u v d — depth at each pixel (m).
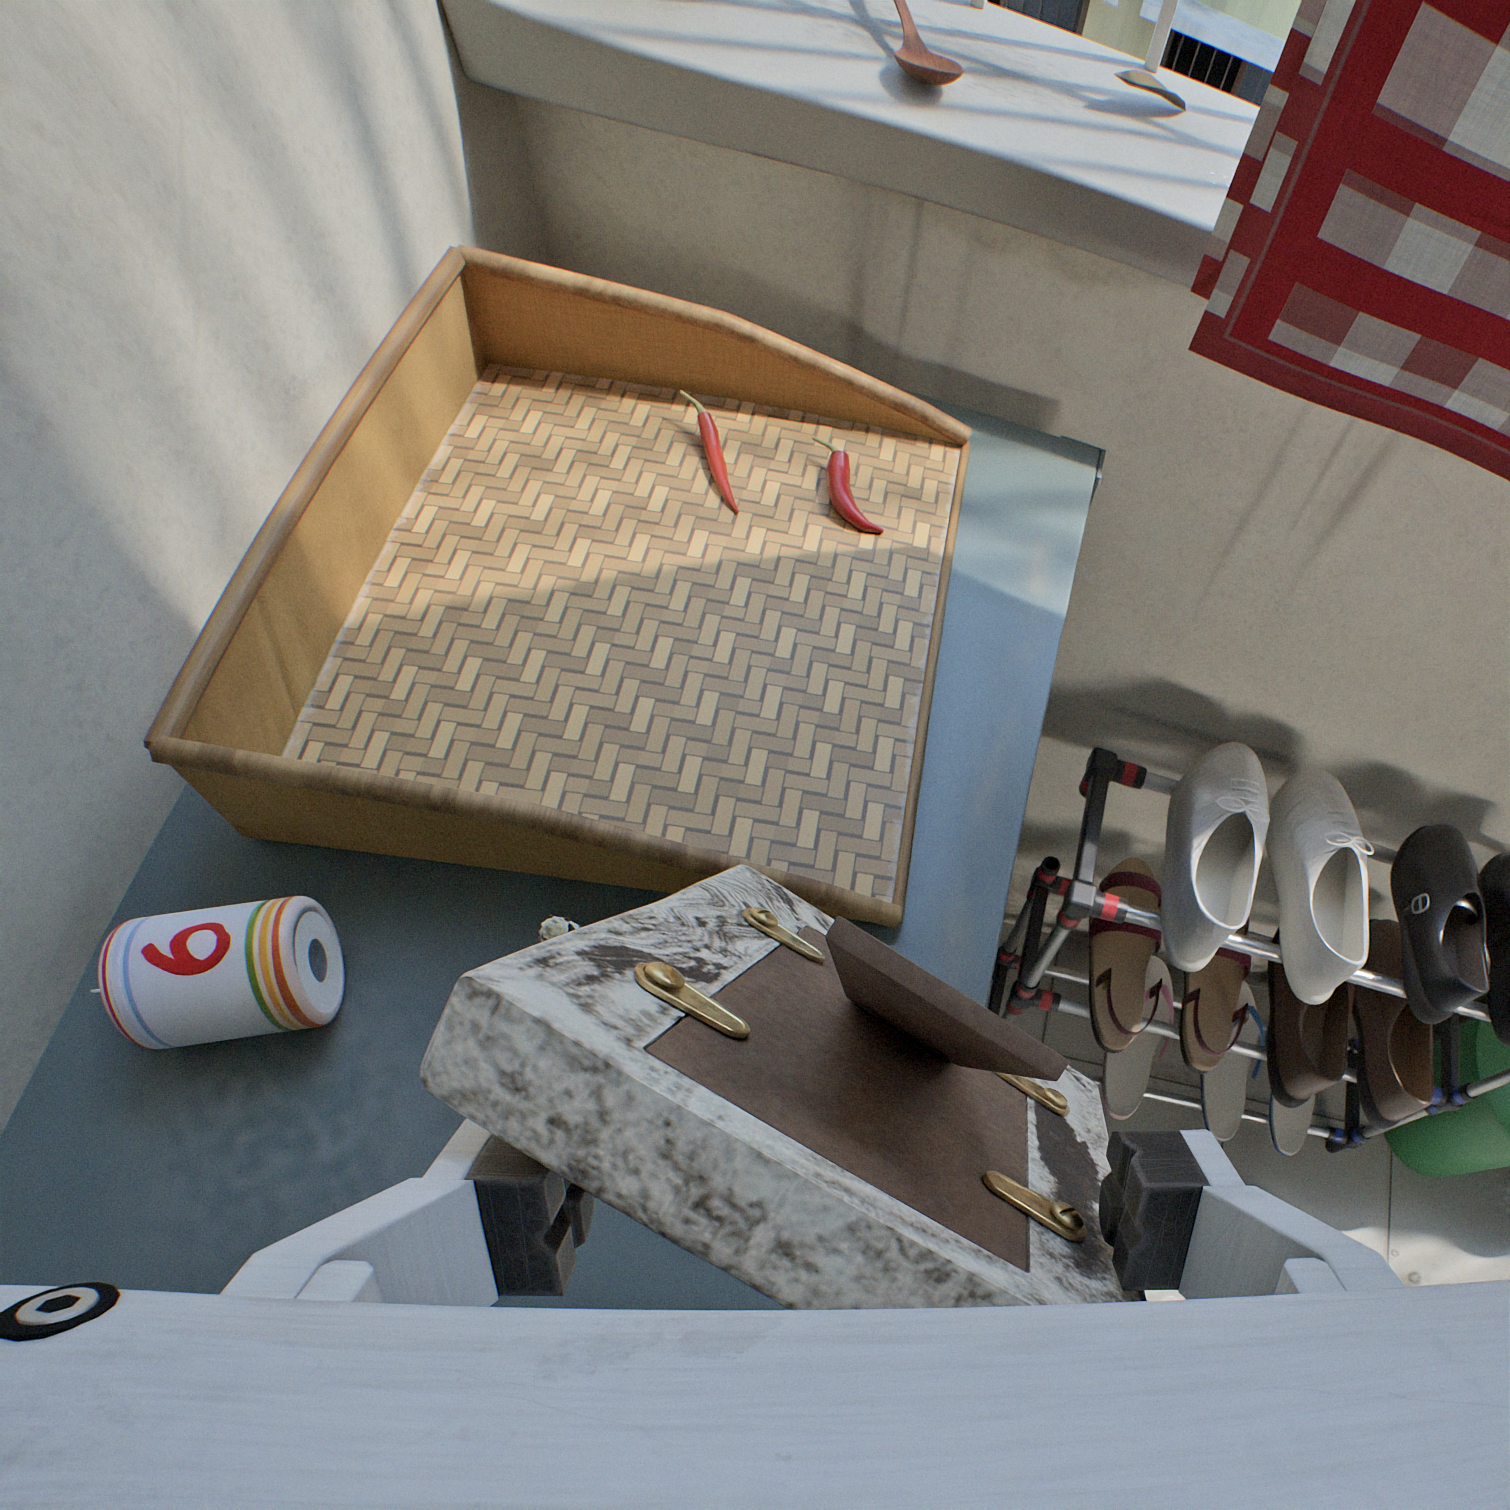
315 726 0.365
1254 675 0.832
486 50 0.376
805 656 0.445
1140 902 1.078
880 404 0.497
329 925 0.329
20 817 0.286
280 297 0.331
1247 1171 1.358
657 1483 0.057
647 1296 0.339
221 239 0.298
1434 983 0.819
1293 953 0.814
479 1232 0.099
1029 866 1.220
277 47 0.300
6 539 0.257
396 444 0.389
